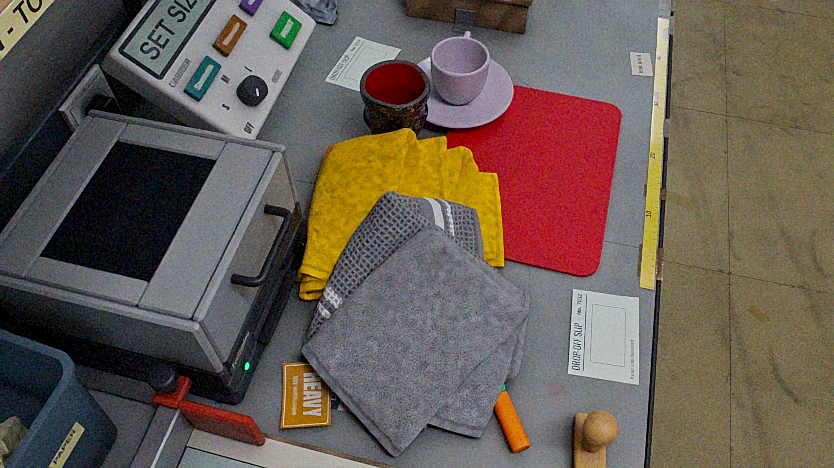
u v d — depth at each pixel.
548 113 0.933
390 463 0.664
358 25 1.052
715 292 1.758
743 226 1.879
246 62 0.793
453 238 0.748
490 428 0.684
